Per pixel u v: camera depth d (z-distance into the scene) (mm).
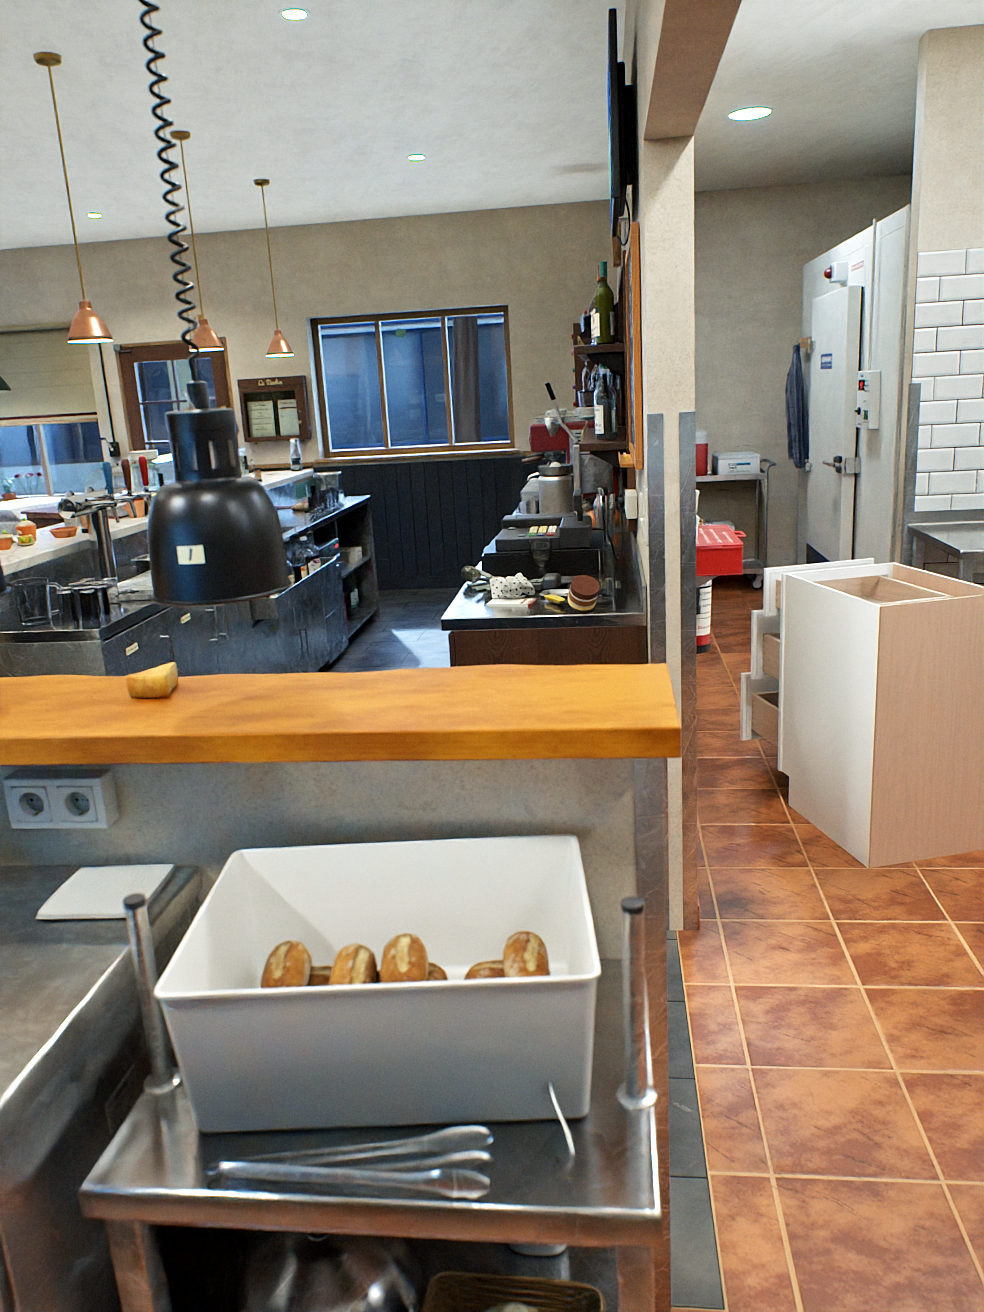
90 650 3259
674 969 2748
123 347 8019
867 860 3234
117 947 1317
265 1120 1157
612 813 1440
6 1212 1048
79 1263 1184
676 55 1786
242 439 8098
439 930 1458
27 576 3780
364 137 5140
